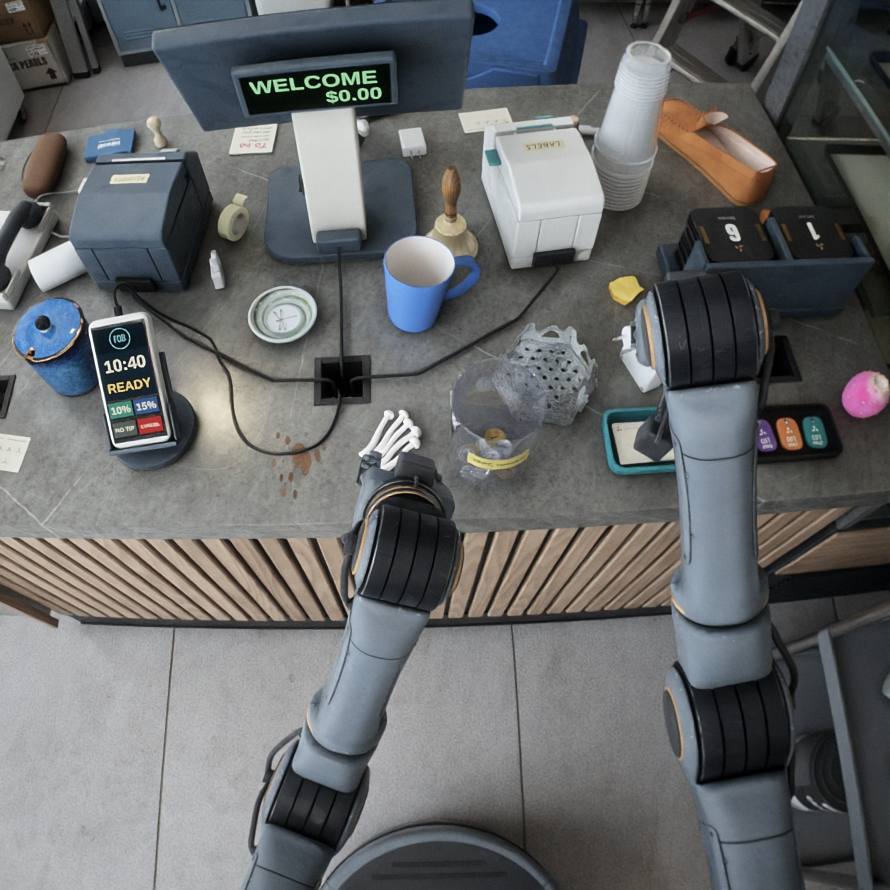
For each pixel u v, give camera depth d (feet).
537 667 5.069
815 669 4.260
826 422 2.641
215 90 2.942
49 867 4.754
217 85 2.900
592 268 3.223
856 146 3.399
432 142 3.788
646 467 2.632
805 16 3.090
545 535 3.293
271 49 2.639
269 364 3.204
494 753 4.805
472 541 3.364
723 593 1.436
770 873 1.308
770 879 1.302
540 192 2.921
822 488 2.532
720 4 6.191
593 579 4.097
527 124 3.114
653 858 4.244
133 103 9.226
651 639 5.025
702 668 1.489
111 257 3.298
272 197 3.634
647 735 4.681
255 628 5.516
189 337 3.305
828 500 2.557
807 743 3.731
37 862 4.781
